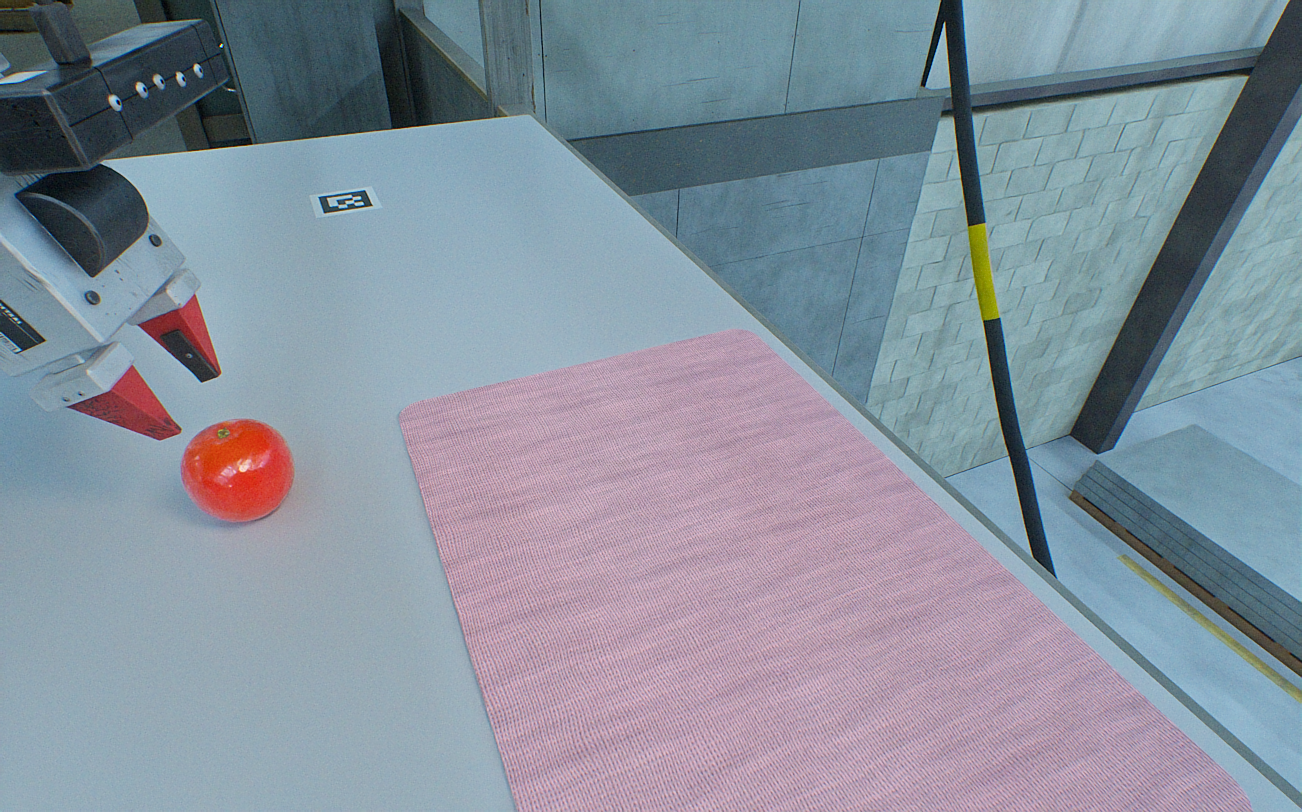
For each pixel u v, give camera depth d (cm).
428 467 45.0
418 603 37.2
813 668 34.2
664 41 314.0
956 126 62.8
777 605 37.1
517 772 30.2
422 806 29.3
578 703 32.7
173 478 44.2
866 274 443.6
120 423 34.5
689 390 51.7
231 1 211.6
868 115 378.4
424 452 46.1
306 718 32.2
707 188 364.1
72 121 24.2
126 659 34.4
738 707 32.6
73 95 24.4
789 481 44.4
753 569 38.9
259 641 35.3
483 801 29.5
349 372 53.4
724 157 358.1
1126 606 515.5
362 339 56.9
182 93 30.6
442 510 42.1
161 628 35.8
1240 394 720.5
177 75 30.2
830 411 49.9
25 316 30.3
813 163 381.5
